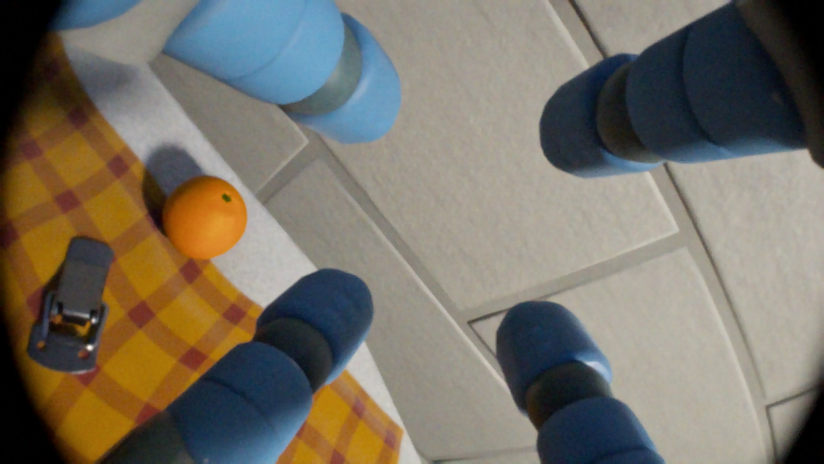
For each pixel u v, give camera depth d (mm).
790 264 248
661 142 53
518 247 322
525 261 327
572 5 223
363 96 71
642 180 261
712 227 258
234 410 57
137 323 190
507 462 494
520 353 87
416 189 326
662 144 53
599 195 277
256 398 61
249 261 261
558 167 88
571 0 221
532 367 82
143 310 196
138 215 213
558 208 293
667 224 270
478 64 259
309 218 385
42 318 155
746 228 249
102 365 168
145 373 183
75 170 193
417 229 348
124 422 165
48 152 184
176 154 250
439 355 425
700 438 363
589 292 320
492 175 297
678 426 364
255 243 271
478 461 515
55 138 189
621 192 271
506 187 298
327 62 55
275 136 348
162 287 206
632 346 333
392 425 292
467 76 266
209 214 200
